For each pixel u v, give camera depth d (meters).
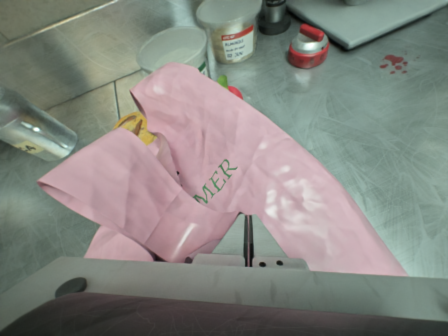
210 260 0.068
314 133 0.258
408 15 0.308
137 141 0.126
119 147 0.116
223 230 0.132
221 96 0.196
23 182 0.314
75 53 0.349
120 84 0.404
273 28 0.377
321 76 0.308
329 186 0.140
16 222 0.276
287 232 0.138
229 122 0.185
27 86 0.361
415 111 0.246
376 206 0.201
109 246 0.167
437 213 0.188
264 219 0.146
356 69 0.301
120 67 0.397
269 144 0.160
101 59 0.373
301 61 0.314
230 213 0.130
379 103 0.262
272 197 0.148
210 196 0.183
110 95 0.390
